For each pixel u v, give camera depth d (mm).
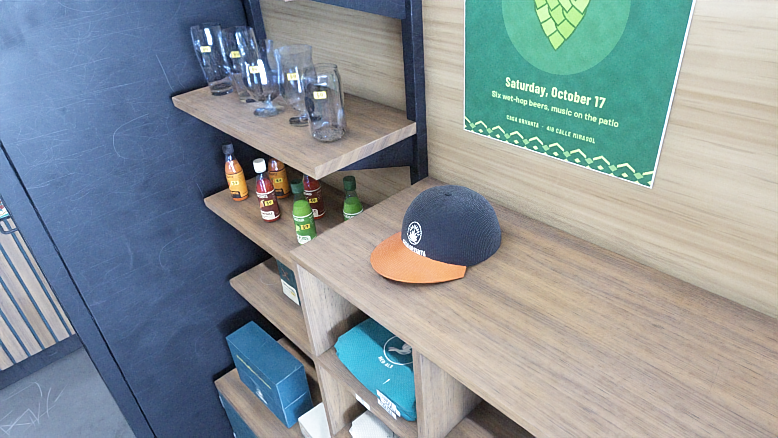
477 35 875
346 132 1024
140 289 1463
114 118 1255
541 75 817
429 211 831
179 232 1483
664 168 737
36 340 2377
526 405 622
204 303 1630
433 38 955
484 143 971
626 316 733
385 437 1138
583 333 712
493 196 1012
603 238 864
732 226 701
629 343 691
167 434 1715
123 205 1345
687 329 704
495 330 729
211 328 1684
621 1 682
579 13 730
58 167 1210
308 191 1271
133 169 1330
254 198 1439
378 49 1079
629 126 746
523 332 722
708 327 704
